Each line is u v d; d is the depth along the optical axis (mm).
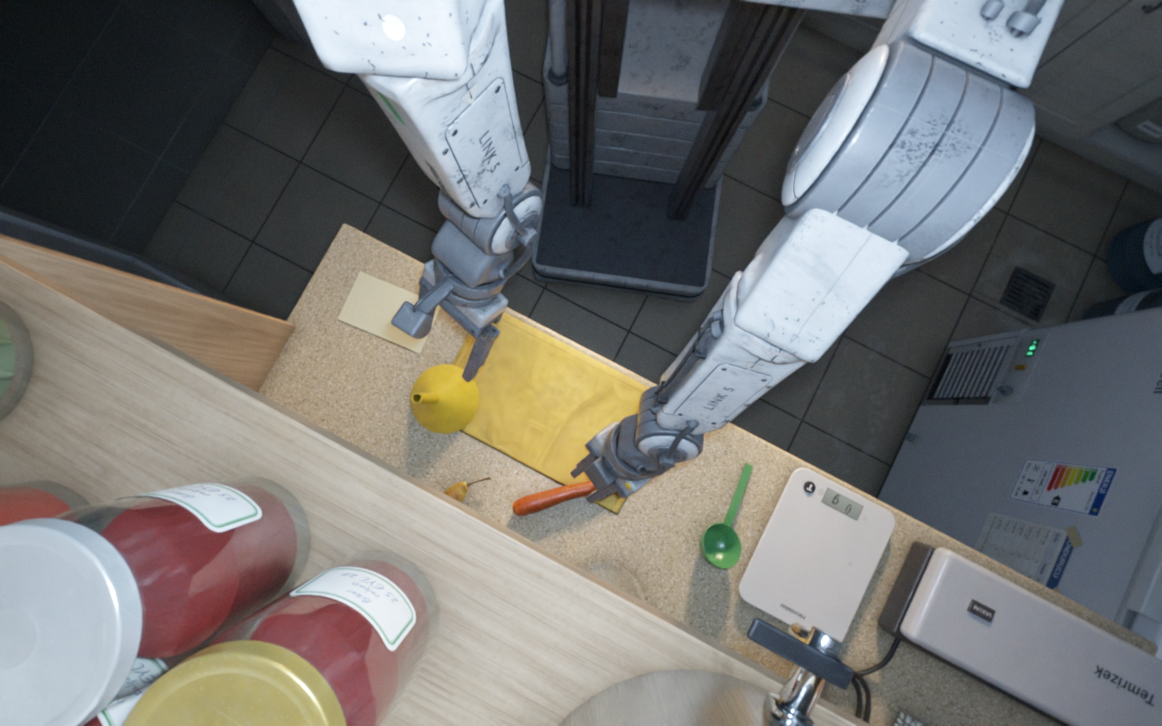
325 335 772
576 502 748
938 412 1513
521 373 763
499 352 765
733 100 914
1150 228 1572
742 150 1736
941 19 229
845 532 724
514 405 759
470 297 442
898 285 1690
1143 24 1266
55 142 1750
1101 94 1463
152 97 1763
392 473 320
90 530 194
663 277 1469
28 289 331
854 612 714
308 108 1757
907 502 1450
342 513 317
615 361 1671
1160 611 790
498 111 259
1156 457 909
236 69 1771
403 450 756
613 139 1297
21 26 1790
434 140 236
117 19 1791
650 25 1116
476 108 241
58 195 1732
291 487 318
